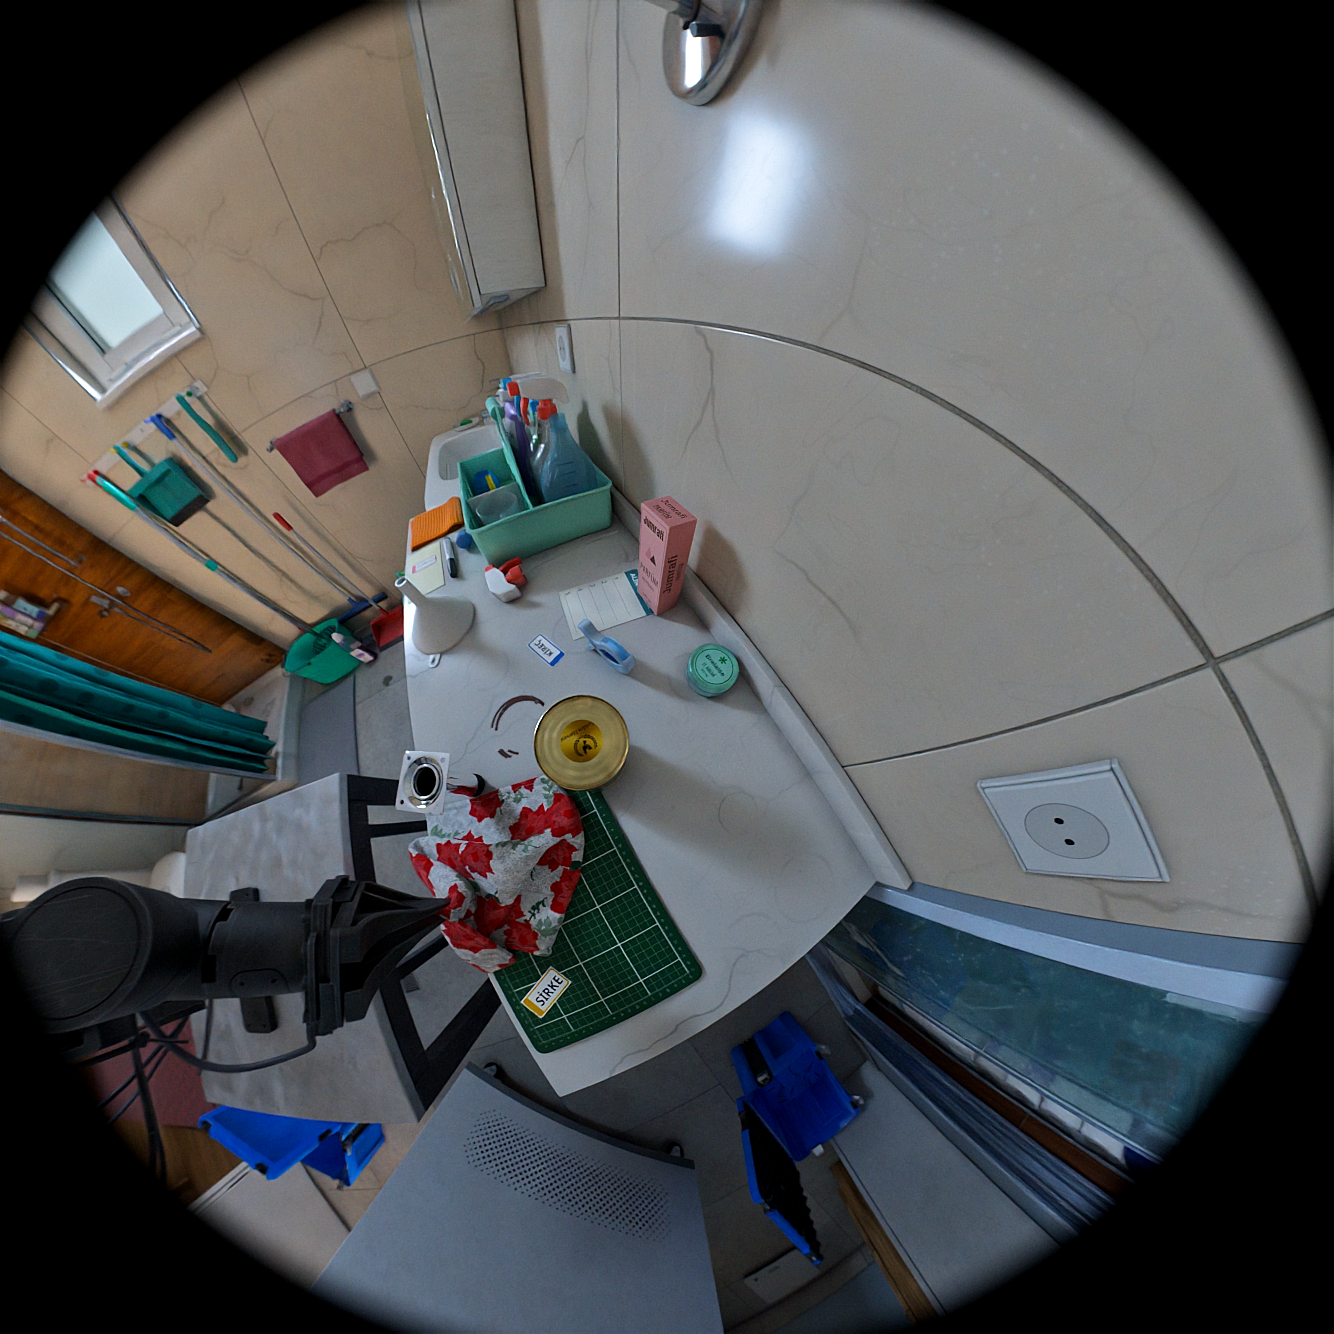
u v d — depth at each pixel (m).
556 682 0.362
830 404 0.130
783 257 0.086
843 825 0.283
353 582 1.125
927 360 0.073
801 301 0.099
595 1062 0.154
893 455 0.116
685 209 0.094
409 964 0.416
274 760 0.850
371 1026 0.119
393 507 1.002
